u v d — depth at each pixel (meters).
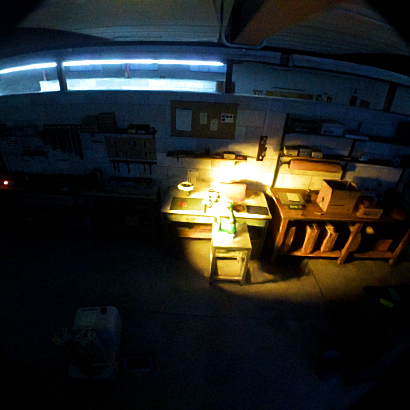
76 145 3.288
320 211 2.984
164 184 3.582
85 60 3.831
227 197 3.206
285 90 7.786
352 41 2.413
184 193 3.386
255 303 2.728
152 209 3.213
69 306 2.527
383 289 1.841
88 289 2.760
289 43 3.553
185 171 3.447
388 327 1.520
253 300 2.765
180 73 7.654
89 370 1.522
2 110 3.005
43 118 3.076
